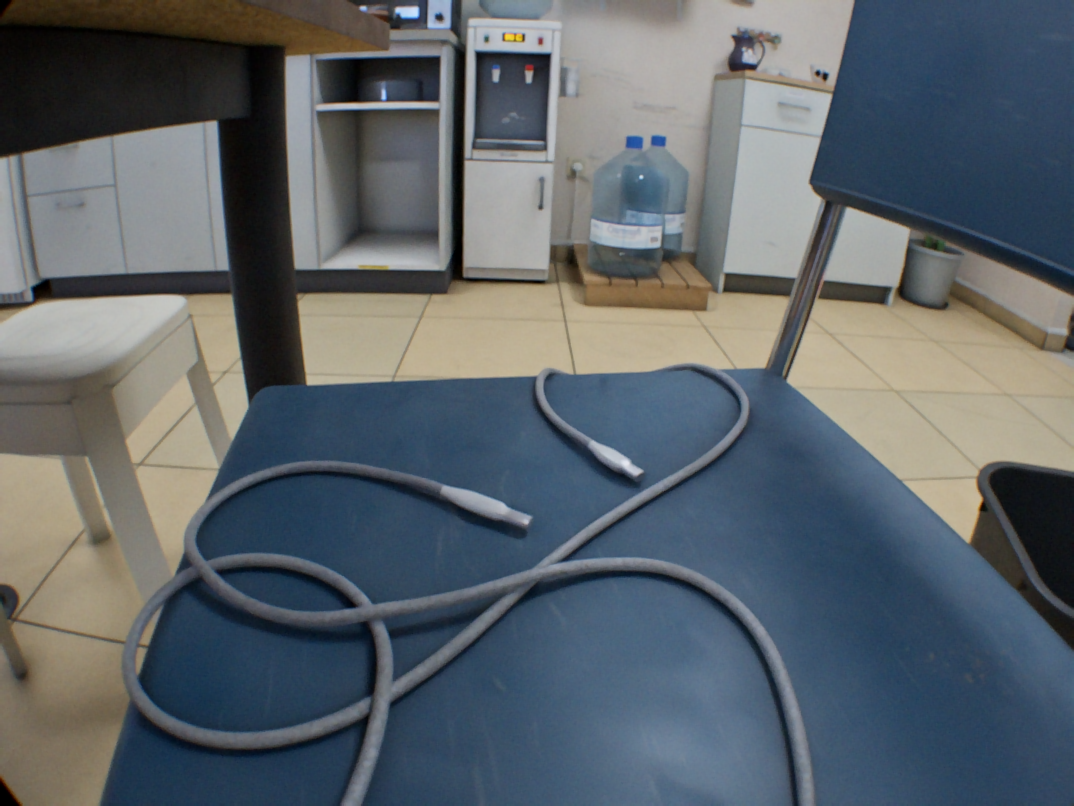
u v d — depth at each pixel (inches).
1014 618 9.04
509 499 12.06
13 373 19.98
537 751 7.14
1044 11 8.33
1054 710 7.08
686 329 78.87
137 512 22.82
